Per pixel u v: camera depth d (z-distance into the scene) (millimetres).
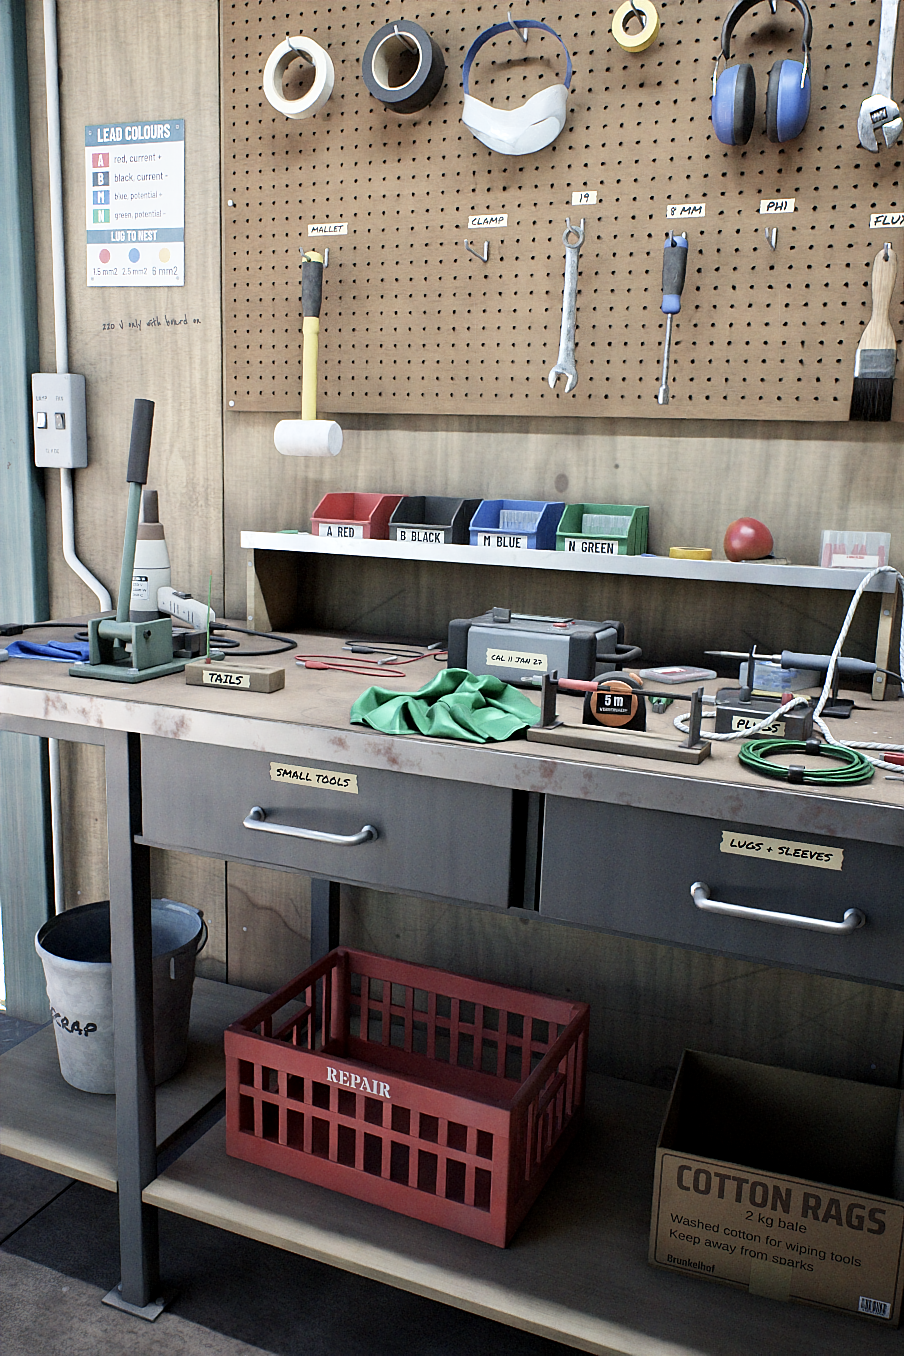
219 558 2054
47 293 2101
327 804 1319
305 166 1837
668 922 1180
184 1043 1865
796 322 1590
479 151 1723
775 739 1233
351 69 1779
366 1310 1616
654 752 1182
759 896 1138
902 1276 1337
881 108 1459
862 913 1099
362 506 1905
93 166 2012
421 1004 2049
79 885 2322
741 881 1142
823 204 1551
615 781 1156
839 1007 1753
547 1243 1481
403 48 1716
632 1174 1630
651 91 1612
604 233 1671
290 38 1747
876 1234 1338
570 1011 1703
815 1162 1614
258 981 2184
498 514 1792
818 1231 1361
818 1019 1769
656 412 1687
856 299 1555
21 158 2043
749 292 1607
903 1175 1418
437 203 1762
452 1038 1816
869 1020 1738
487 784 1214
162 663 1547
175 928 1944
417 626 1922
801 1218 1365
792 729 1260
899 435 1582
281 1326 1582
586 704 1290
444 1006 2031
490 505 1756
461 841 1259
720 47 1568
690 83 1591
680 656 1756
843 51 1510
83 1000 1739
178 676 1533
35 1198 1833
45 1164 1625
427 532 1723
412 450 1871
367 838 1291
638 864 1182
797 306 1586
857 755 1181
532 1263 1443
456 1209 1488
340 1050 1894
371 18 1753
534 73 1671
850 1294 1362
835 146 1533
